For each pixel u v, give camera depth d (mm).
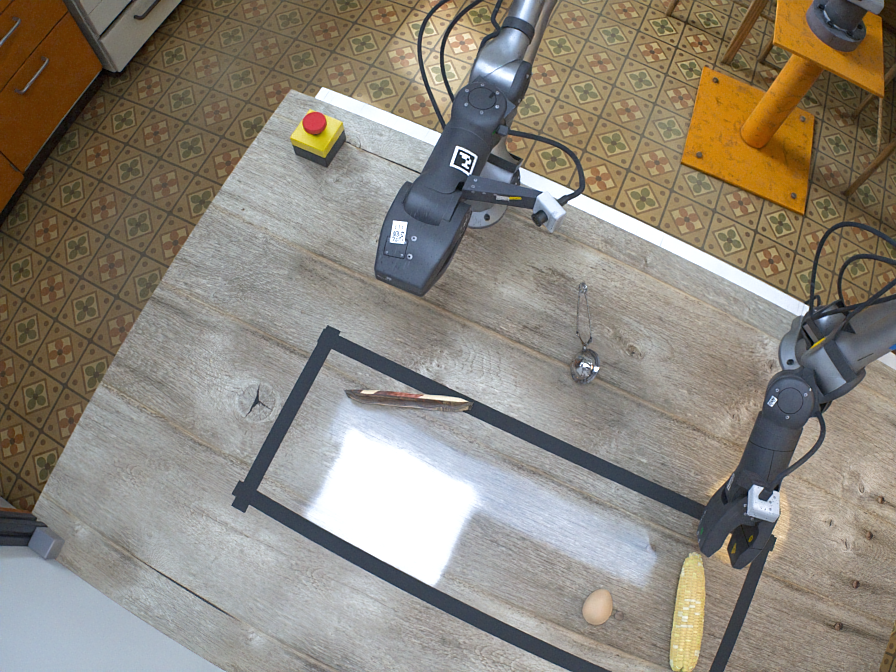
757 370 1009
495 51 783
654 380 998
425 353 1000
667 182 1921
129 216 1833
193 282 1024
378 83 1997
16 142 1653
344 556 905
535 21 784
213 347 992
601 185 1908
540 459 957
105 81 1990
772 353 1018
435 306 1024
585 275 1048
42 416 1641
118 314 1739
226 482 930
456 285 1036
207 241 1047
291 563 899
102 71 1980
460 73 2018
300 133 1052
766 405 769
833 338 713
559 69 2039
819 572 909
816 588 901
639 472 954
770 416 768
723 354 1015
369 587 893
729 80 2047
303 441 953
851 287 1840
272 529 913
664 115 2000
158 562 889
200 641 857
